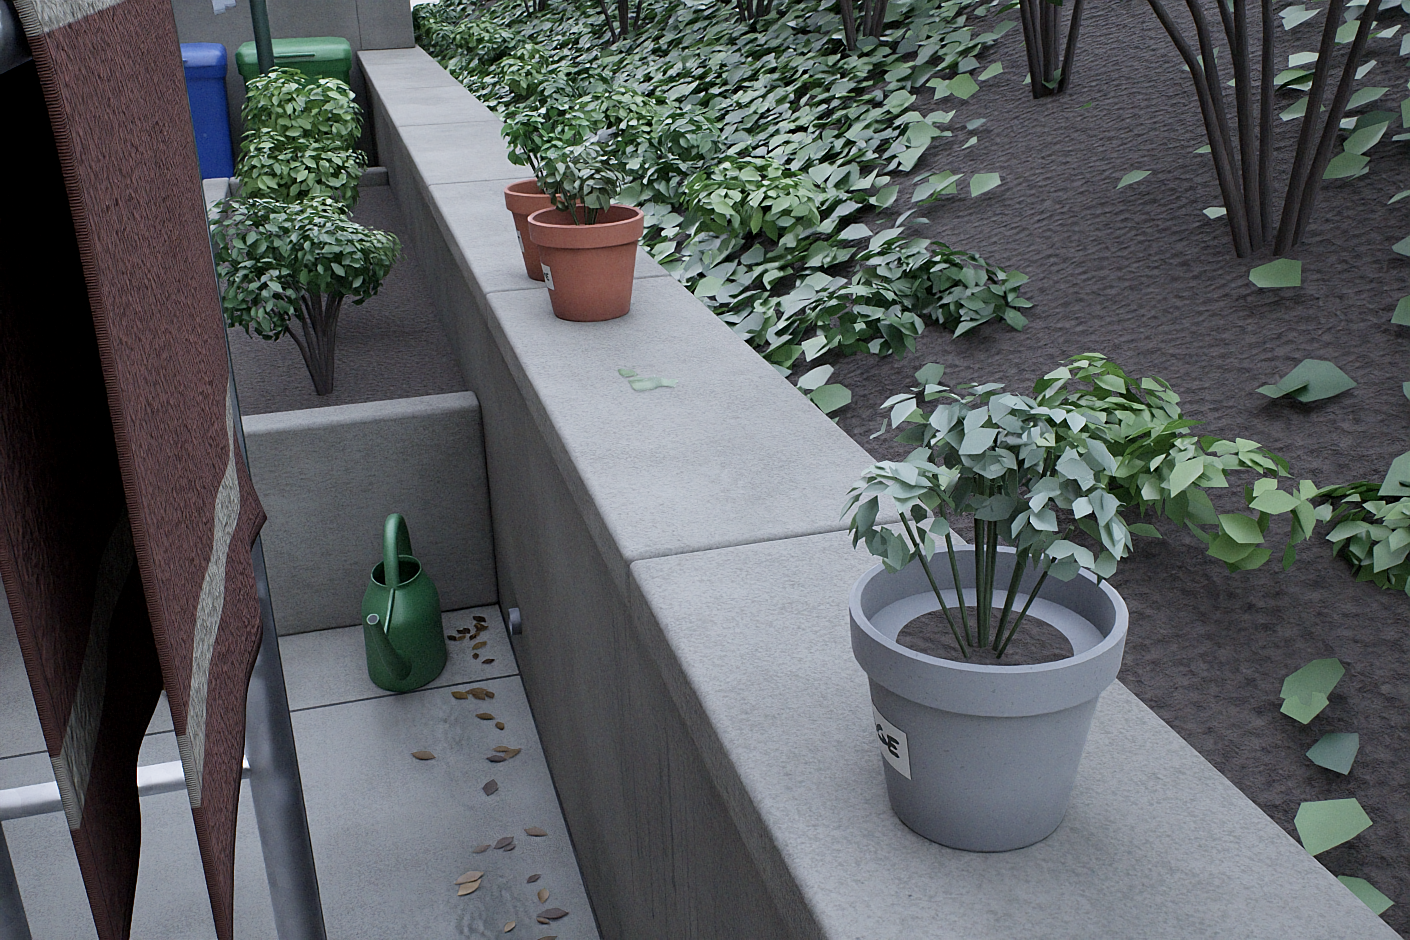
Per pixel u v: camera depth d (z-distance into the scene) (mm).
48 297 771
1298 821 876
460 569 2849
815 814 876
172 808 2258
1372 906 811
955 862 828
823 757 935
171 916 2010
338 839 2169
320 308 3424
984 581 909
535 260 2187
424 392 3002
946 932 772
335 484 2711
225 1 2589
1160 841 842
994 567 832
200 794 668
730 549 1248
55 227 803
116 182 659
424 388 3029
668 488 1386
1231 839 842
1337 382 1266
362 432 2689
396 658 2452
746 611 1136
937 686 772
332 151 3712
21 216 720
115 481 890
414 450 2731
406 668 2535
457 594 2867
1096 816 867
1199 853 830
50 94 536
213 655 807
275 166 3599
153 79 866
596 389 1686
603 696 1648
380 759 2375
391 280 3967
